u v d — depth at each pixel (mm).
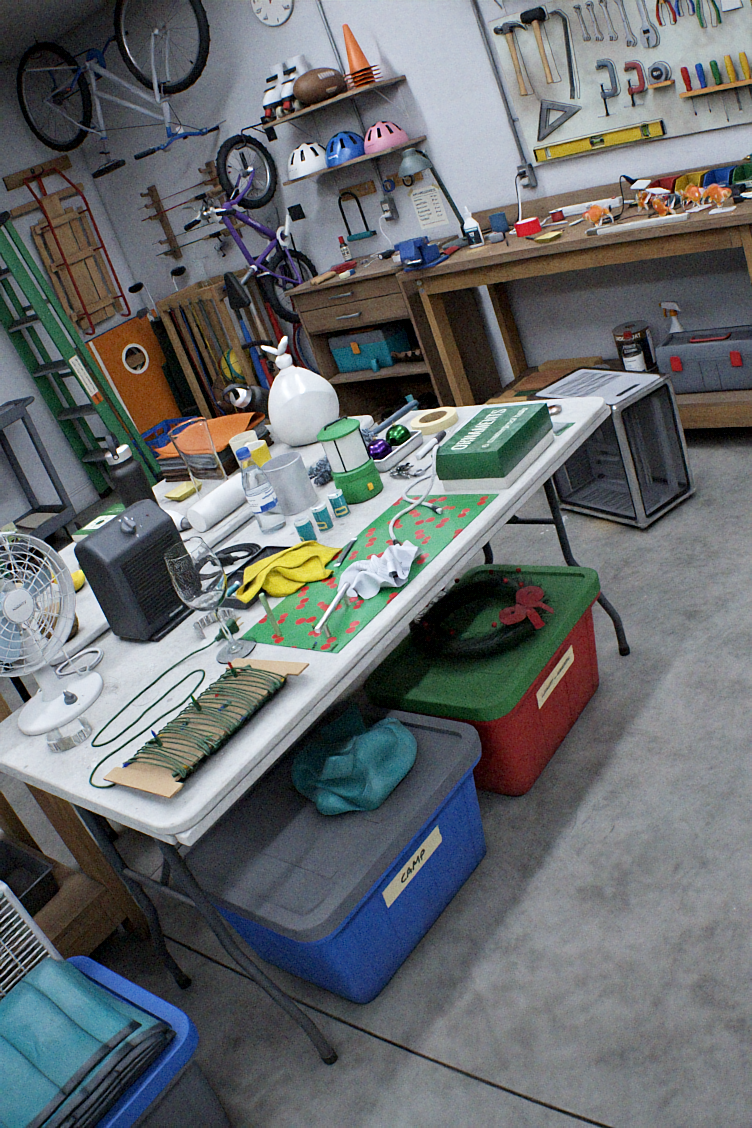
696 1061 1465
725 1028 1502
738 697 2270
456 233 4390
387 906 1811
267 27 4293
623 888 1875
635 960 1705
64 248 5421
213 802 1354
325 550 1947
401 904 1850
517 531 3481
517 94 3791
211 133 4878
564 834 2073
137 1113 1378
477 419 2129
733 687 2309
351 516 2110
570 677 2344
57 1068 1397
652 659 2531
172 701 1636
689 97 3386
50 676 1724
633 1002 1622
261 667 1589
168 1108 1474
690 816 1985
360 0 3942
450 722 2026
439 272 3760
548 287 4273
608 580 2967
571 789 2195
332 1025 1799
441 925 1953
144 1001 1566
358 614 1688
